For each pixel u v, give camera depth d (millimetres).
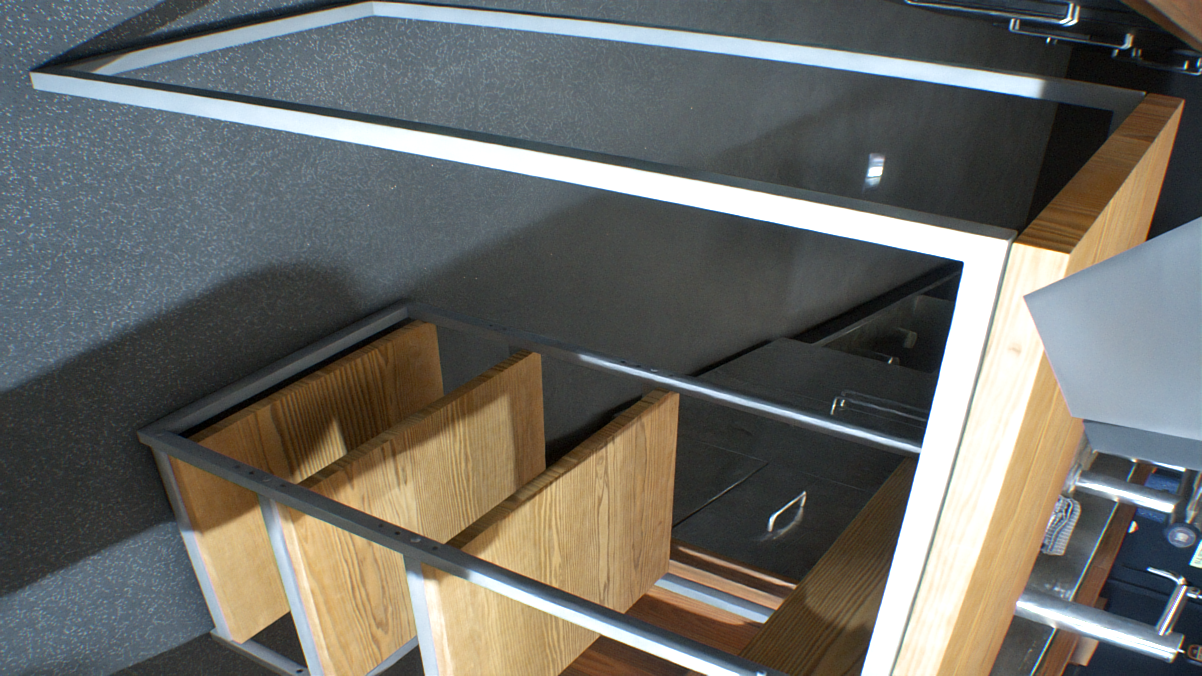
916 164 3735
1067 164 5640
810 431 2409
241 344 1456
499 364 1556
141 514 1408
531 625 1389
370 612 1474
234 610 1530
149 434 1345
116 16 1119
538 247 1971
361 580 1431
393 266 1660
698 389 1459
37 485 1252
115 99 1003
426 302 1759
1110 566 2841
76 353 1239
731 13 2253
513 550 1276
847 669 1009
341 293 1586
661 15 2030
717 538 1865
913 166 3713
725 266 2682
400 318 1678
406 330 1649
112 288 1250
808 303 3289
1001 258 633
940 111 3768
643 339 2452
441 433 1466
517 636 1367
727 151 2467
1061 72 5387
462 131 821
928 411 2507
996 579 962
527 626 1381
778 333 3162
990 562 851
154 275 1295
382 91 1503
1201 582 5912
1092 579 2753
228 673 1664
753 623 1773
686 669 1877
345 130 862
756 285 2893
